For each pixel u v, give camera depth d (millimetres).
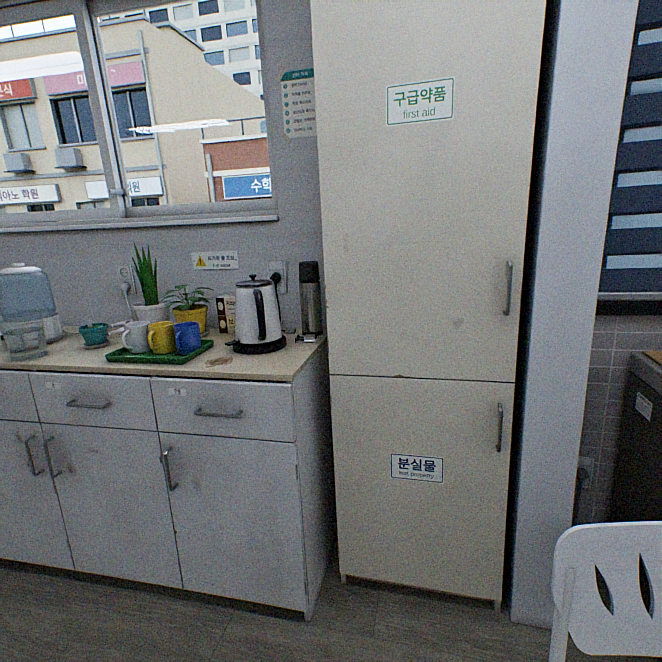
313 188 1464
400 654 1224
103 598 1463
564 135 938
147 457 1290
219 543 1312
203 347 1351
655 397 1174
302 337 1447
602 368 1392
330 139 1068
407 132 1020
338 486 1340
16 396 1354
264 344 1316
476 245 1050
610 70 890
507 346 1097
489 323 1092
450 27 945
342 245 1131
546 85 973
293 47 1362
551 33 947
